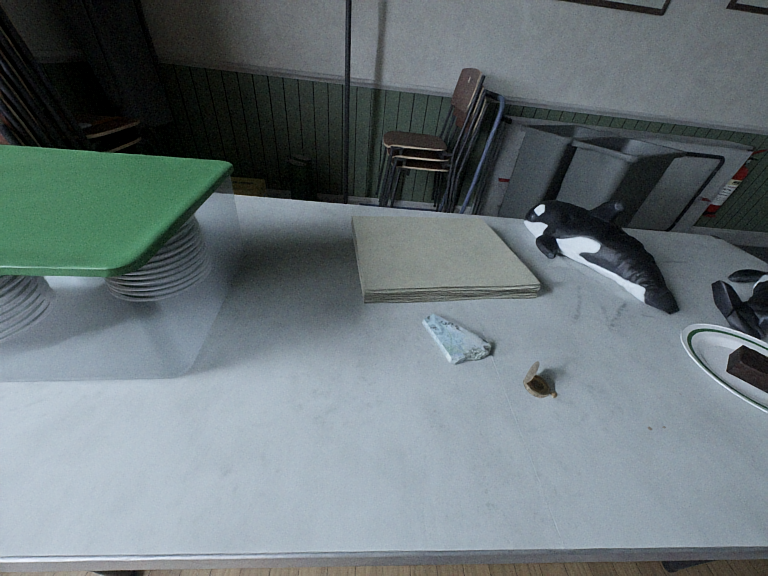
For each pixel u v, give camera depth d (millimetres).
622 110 2086
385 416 358
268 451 315
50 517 256
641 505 310
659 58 1923
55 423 315
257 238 645
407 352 439
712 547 289
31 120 759
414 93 2004
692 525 301
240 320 455
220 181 429
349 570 789
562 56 1904
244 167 2276
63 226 292
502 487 310
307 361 409
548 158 1396
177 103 2004
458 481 311
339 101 2021
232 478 292
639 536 289
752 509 318
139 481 283
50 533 248
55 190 349
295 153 2223
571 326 522
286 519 271
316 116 2074
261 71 1894
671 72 1973
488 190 2234
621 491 319
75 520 256
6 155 416
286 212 757
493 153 2105
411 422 355
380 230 662
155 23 1754
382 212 816
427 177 2363
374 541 266
